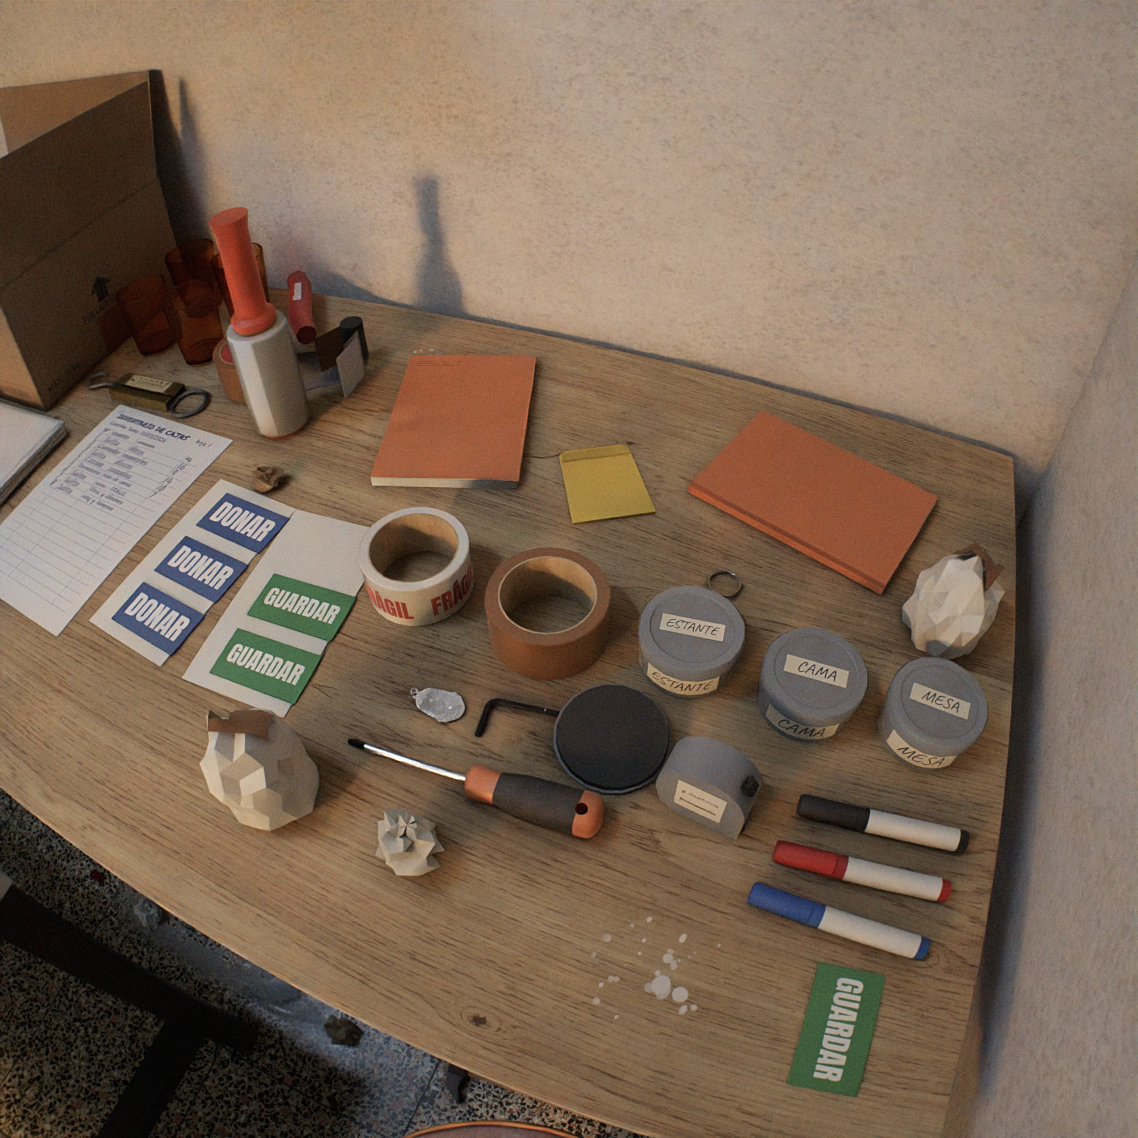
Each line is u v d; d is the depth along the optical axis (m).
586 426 0.852
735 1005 0.474
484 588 0.708
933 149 0.648
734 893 0.528
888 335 0.813
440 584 0.653
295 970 0.487
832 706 0.579
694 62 0.678
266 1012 1.108
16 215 0.735
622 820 0.566
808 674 0.598
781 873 0.536
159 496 0.790
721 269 0.838
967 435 0.857
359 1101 1.021
